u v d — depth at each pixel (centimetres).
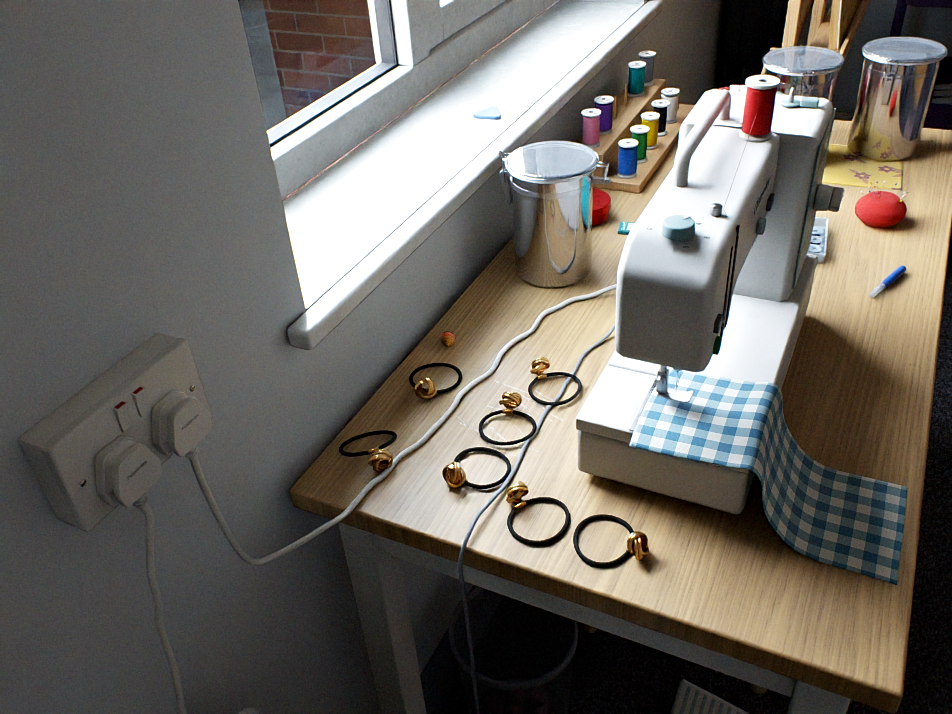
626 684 152.5
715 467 81.2
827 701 77.3
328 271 97.2
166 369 69.6
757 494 86.9
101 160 63.8
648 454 83.9
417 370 106.9
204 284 76.5
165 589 80.5
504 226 135.1
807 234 98.3
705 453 79.9
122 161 65.6
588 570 80.6
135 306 69.8
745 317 97.2
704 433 82.1
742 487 81.1
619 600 77.8
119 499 65.1
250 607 93.8
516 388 103.3
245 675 95.8
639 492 88.2
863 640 72.8
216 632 89.2
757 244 96.3
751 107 85.4
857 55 266.3
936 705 145.6
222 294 78.9
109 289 67.0
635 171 143.9
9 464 62.3
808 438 92.9
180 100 69.5
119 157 65.2
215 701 91.7
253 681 97.5
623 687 152.1
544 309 116.7
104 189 64.6
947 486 184.9
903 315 109.8
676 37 205.0
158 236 70.4
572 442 95.0
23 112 57.5
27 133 58.1
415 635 137.6
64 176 61.3
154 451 70.4
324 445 100.4
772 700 148.5
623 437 84.1
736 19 236.1
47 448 61.1
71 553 69.3
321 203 111.5
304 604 104.1
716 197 77.9
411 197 111.1
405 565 128.4
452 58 145.8
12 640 65.9
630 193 143.0
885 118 141.2
